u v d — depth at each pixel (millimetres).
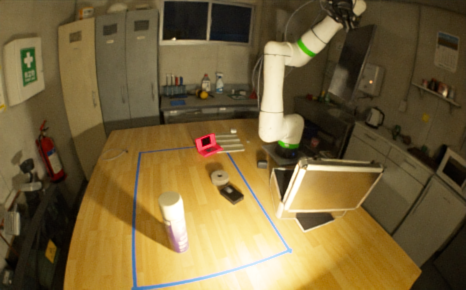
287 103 2880
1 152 540
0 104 504
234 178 974
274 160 1146
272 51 817
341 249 621
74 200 1537
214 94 2278
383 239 642
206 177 962
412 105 1532
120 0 1433
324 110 2459
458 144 1026
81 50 1223
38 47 715
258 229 707
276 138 1006
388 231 1572
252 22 2128
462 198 773
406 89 1566
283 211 732
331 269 549
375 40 1785
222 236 667
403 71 1545
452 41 813
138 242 591
